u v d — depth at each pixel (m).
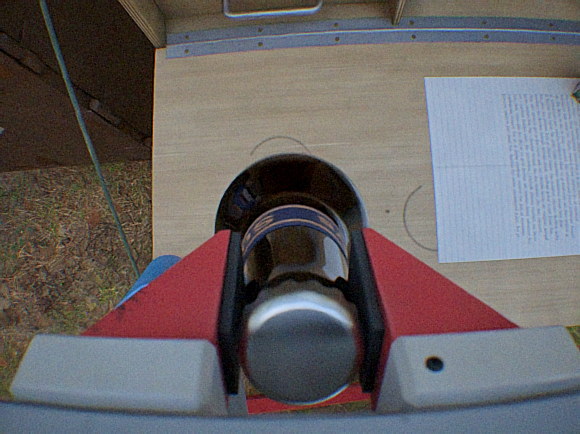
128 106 0.876
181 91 0.529
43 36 0.572
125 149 0.988
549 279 0.470
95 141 0.909
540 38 0.495
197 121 0.523
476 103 0.495
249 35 0.527
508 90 0.493
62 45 0.624
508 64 0.497
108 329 0.067
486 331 0.062
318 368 0.071
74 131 0.830
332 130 0.508
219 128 0.520
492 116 0.492
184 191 0.517
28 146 0.908
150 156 1.066
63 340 0.061
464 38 0.504
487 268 0.478
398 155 0.499
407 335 0.066
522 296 0.471
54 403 0.054
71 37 0.649
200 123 0.523
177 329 0.068
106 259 1.251
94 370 0.057
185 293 0.075
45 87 0.608
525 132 0.487
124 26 0.851
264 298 0.072
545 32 0.495
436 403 0.053
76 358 0.058
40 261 1.273
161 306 0.072
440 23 0.508
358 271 0.084
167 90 0.531
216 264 0.082
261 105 0.518
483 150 0.490
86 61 0.701
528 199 0.480
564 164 0.479
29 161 1.041
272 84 0.520
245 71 0.524
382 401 0.067
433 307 0.071
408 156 0.497
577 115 0.483
